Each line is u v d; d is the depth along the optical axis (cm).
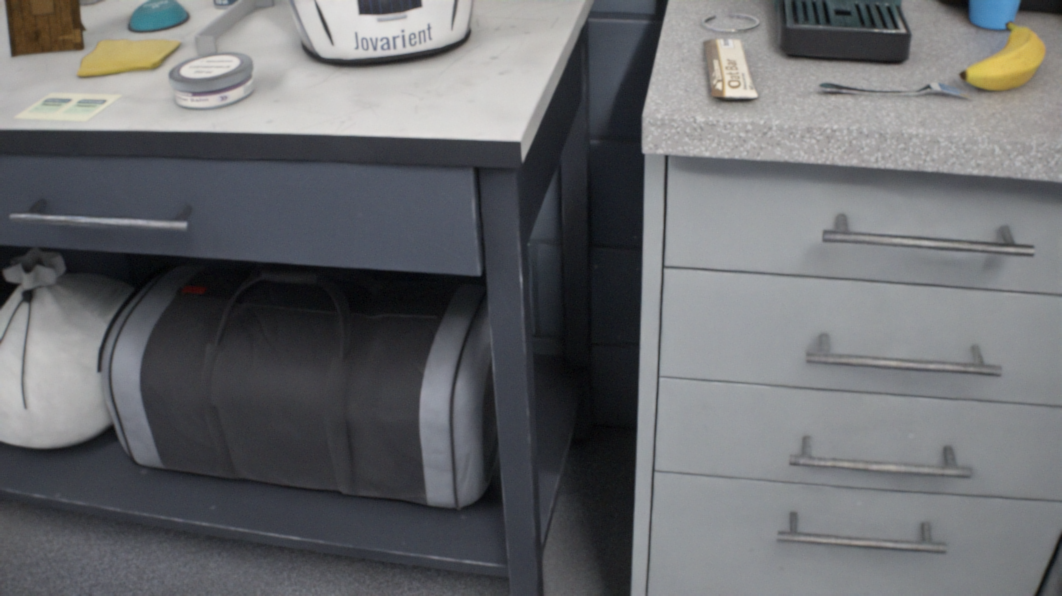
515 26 126.4
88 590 160.9
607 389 186.1
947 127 85.7
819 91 93.0
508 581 160.9
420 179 103.3
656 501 121.7
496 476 155.2
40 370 153.7
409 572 163.3
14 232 118.5
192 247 114.2
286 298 155.7
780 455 113.9
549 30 124.6
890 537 117.9
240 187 108.1
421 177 103.1
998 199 91.2
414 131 100.7
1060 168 84.1
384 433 141.3
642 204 163.2
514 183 103.1
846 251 97.7
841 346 104.0
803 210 96.1
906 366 98.6
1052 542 113.7
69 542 170.2
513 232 106.4
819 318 102.6
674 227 100.0
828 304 101.5
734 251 100.2
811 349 105.0
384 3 111.4
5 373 154.0
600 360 182.7
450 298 152.4
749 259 100.4
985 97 91.2
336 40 113.8
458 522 147.4
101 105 112.1
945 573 119.7
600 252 169.9
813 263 99.2
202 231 112.6
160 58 121.9
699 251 101.0
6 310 159.8
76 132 107.2
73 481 156.9
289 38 127.4
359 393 141.4
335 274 148.5
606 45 149.1
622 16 146.4
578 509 173.7
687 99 92.2
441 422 139.1
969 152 85.2
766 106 90.4
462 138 99.1
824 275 99.7
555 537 168.5
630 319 176.3
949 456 107.2
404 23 113.1
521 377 117.3
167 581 162.5
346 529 147.0
